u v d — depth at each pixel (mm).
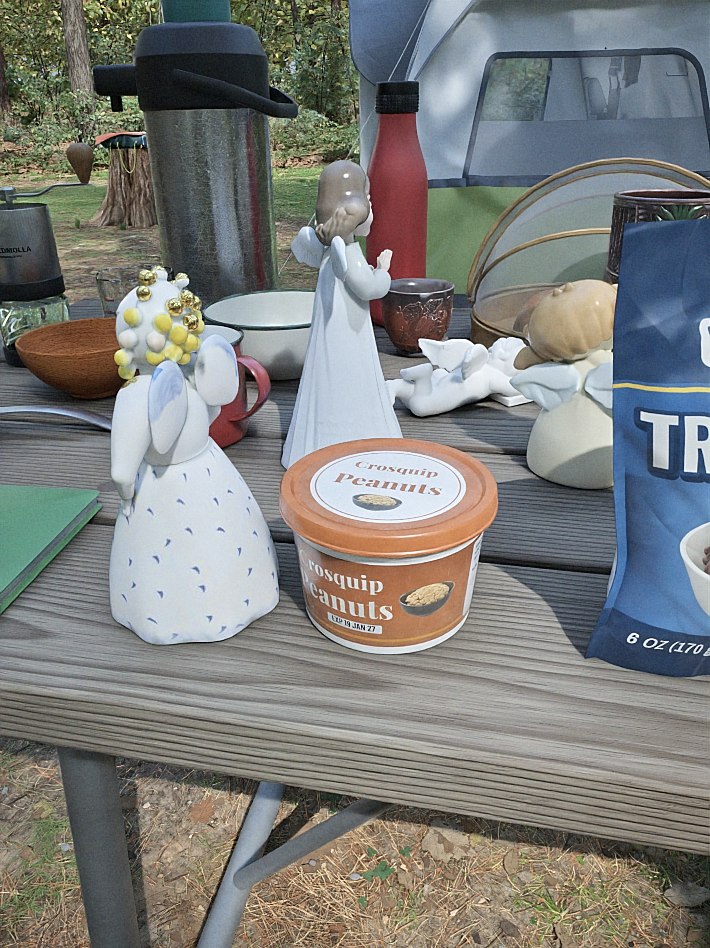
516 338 605
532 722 293
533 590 373
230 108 740
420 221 786
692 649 304
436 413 585
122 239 6611
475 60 3960
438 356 608
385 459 360
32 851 1064
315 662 328
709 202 477
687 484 275
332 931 950
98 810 573
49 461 530
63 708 319
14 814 1122
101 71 779
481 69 3966
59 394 661
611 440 451
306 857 1044
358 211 427
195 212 778
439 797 293
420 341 609
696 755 276
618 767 272
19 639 347
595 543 413
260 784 1123
